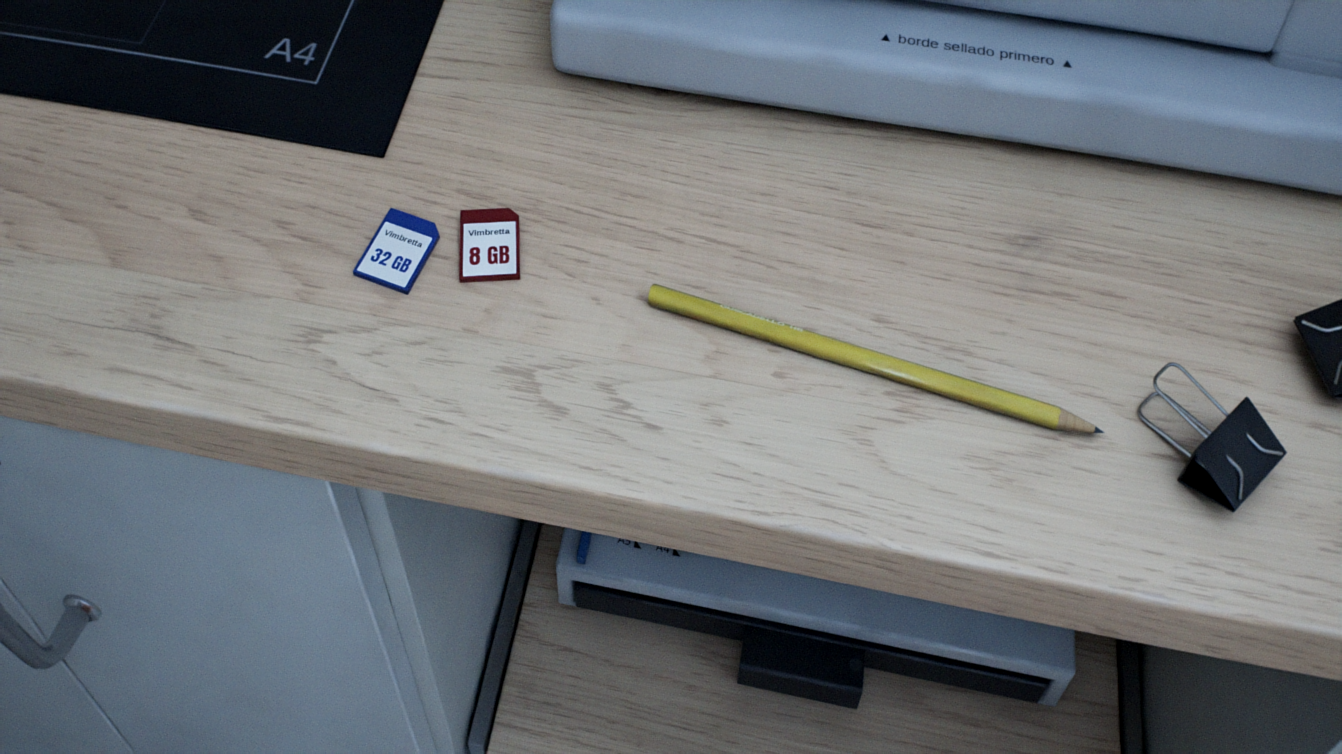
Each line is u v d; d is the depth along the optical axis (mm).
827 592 765
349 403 433
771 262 470
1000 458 424
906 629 753
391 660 618
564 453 423
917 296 462
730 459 422
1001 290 464
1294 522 411
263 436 432
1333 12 458
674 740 766
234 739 748
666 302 453
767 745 765
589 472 419
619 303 459
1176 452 426
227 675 671
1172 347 450
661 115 513
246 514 526
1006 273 468
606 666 792
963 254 473
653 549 780
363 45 531
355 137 501
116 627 652
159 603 616
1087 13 481
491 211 480
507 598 811
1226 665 659
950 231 479
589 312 457
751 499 414
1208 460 406
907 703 781
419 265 465
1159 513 412
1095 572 400
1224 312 459
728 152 502
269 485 503
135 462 511
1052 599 407
